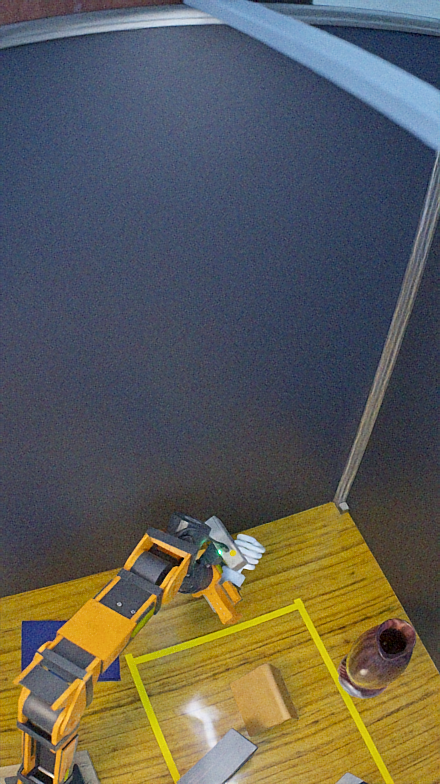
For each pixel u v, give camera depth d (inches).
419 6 24.47
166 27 20.21
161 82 22.00
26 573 44.25
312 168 27.69
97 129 22.60
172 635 44.60
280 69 23.19
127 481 40.26
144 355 32.73
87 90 21.16
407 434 40.97
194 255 29.15
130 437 37.16
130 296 29.55
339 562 49.36
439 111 10.36
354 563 49.30
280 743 38.81
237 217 28.38
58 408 33.17
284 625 45.45
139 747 38.25
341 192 29.34
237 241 29.44
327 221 30.45
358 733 39.22
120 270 28.21
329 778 36.79
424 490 40.33
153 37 20.37
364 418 44.84
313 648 44.13
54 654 26.03
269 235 29.85
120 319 30.35
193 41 21.04
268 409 40.17
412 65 24.76
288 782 36.65
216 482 44.21
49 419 33.51
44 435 34.27
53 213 24.70
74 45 19.52
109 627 28.28
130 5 24.82
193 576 35.74
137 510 43.19
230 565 35.53
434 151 29.20
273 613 46.13
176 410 36.91
